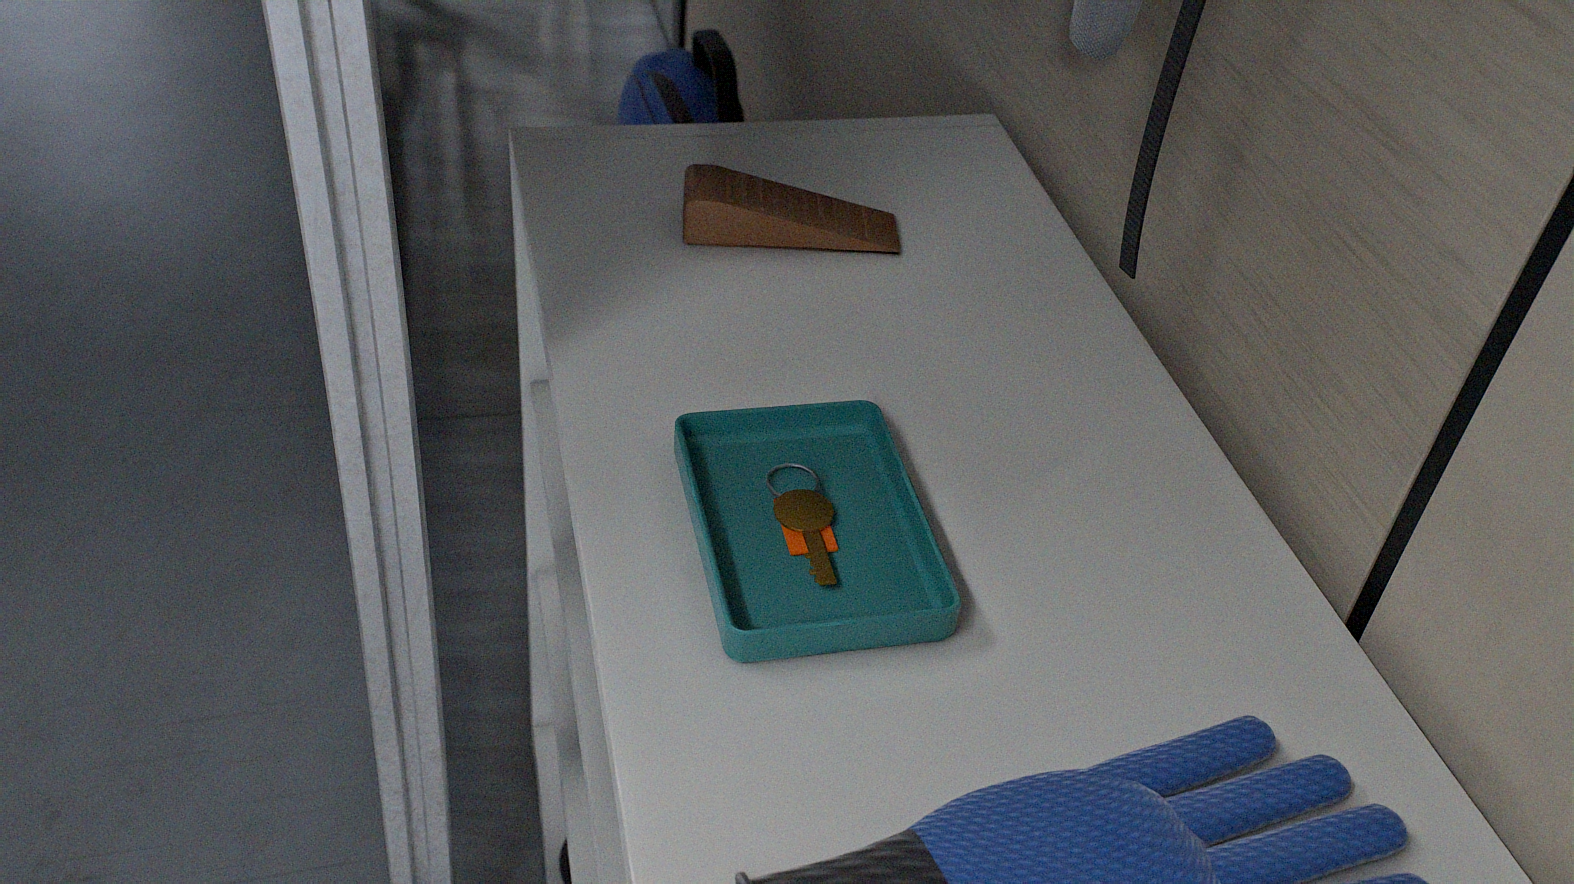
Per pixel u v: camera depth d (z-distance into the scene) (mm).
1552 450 543
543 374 1019
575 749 1012
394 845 862
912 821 545
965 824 529
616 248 821
